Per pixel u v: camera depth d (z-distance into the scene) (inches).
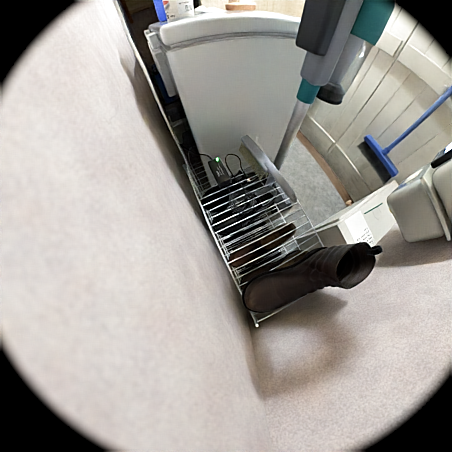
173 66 8.72
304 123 38.86
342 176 36.01
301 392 4.40
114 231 3.00
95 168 2.88
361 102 19.91
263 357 9.00
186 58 8.37
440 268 4.63
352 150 28.86
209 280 10.00
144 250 4.04
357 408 2.00
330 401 3.06
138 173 5.81
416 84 8.23
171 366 2.25
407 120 13.23
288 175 38.60
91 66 2.77
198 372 2.86
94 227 2.36
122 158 4.63
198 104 13.52
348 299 10.59
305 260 14.19
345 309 9.57
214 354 4.36
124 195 4.07
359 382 3.17
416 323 3.57
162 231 6.12
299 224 34.64
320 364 5.77
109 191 3.30
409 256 8.81
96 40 2.82
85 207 2.25
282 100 17.10
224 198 23.21
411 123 12.80
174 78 10.03
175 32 5.90
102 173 3.16
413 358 2.21
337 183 37.87
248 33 7.86
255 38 8.18
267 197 24.05
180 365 2.51
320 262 10.91
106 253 2.44
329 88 9.06
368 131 22.25
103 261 2.26
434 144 10.40
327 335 8.00
